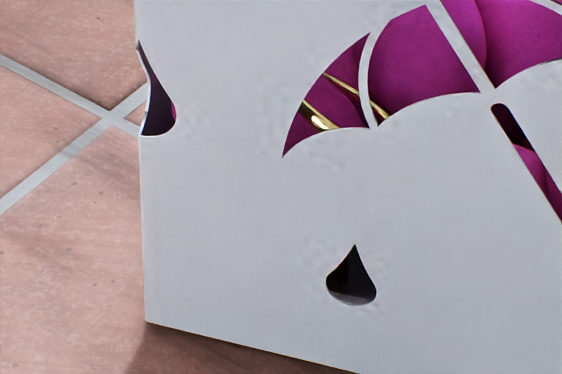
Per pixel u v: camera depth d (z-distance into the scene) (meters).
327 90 0.503
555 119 0.453
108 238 0.596
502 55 0.511
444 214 0.489
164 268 0.542
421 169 0.480
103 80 0.663
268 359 0.556
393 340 0.533
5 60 0.673
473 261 0.498
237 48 0.469
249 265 0.529
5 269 0.583
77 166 0.624
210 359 0.555
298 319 0.540
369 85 0.511
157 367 0.552
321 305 0.532
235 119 0.488
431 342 0.528
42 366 0.550
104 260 0.588
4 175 0.620
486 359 0.526
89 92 0.657
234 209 0.514
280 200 0.505
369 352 0.540
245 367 0.553
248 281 0.534
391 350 0.537
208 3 0.461
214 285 0.540
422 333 0.527
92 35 0.684
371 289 0.574
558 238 0.482
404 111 0.467
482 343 0.522
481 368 0.530
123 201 0.610
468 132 0.465
